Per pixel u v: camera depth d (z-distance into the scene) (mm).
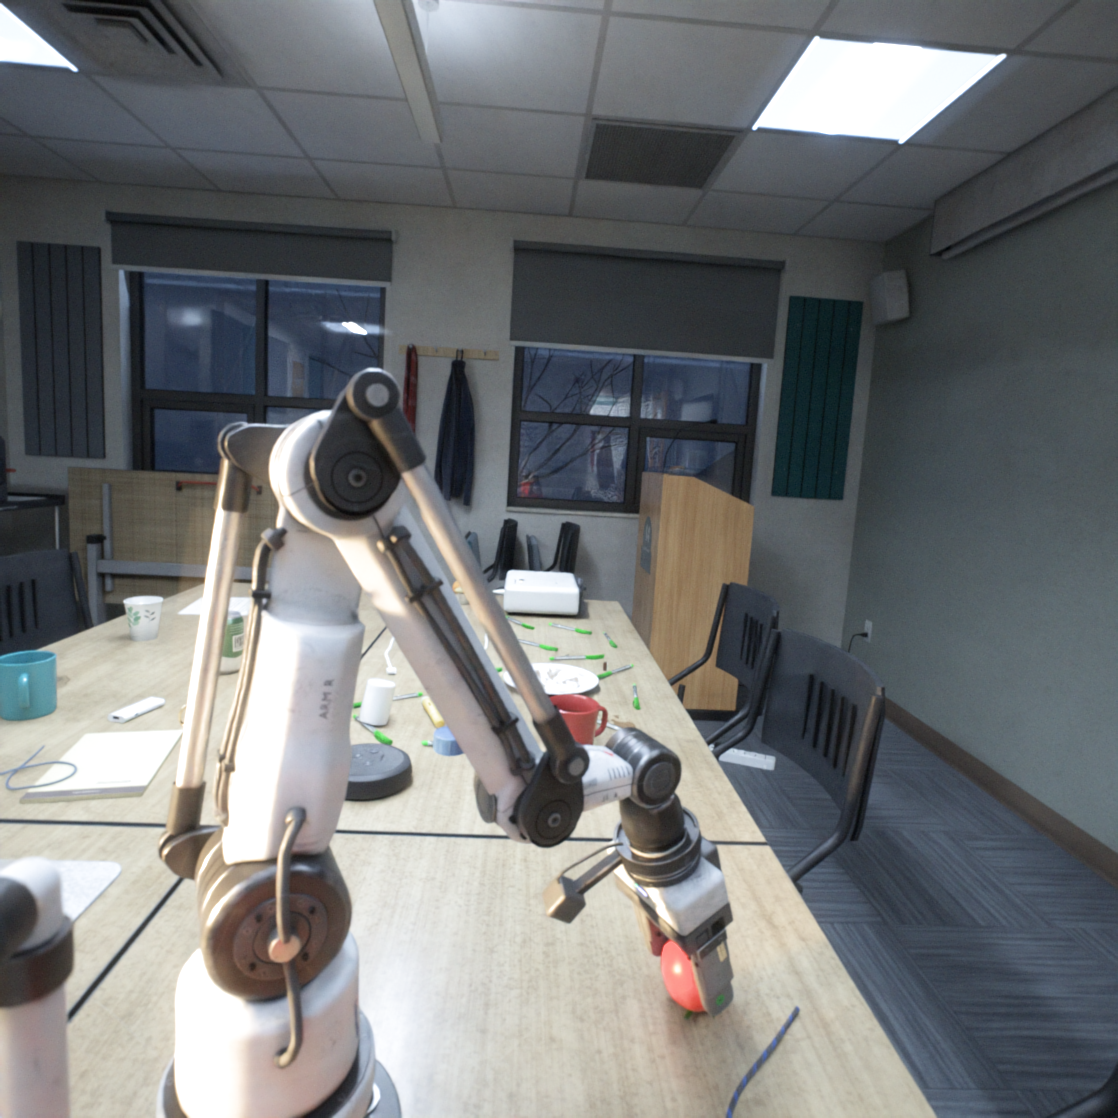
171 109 2714
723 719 3365
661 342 3797
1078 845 2303
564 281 3729
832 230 3657
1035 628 2549
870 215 3409
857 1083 547
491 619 389
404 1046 555
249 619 387
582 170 3063
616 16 1990
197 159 3191
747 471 4029
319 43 2210
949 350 3164
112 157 3222
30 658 1178
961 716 2949
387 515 380
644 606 3529
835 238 3772
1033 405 2615
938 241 3117
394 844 841
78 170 3408
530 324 3748
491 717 431
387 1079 473
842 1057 571
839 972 668
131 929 667
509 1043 564
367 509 361
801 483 3949
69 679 1321
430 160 3070
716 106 2462
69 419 3687
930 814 2545
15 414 3686
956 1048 1500
